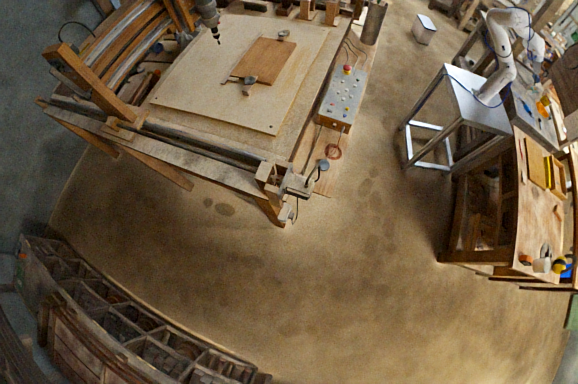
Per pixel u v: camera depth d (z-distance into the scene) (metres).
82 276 1.348
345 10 0.988
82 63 0.399
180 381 0.837
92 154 1.797
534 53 0.607
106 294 1.332
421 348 1.322
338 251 1.544
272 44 0.897
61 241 1.432
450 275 1.467
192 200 1.652
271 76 0.839
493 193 1.399
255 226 1.597
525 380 1.055
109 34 0.461
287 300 1.459
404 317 1.401
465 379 1.193
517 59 1.086
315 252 1.544
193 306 1.442
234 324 1.412
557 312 1.233
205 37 0.958
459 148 1.754
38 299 0.830
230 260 1.534
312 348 1.362
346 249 1.546
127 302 1.304
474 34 1.520
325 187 0.880
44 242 1.208
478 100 0.906
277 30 0.953
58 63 0.346
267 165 0.605
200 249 1.554
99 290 1.321
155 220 1.612
